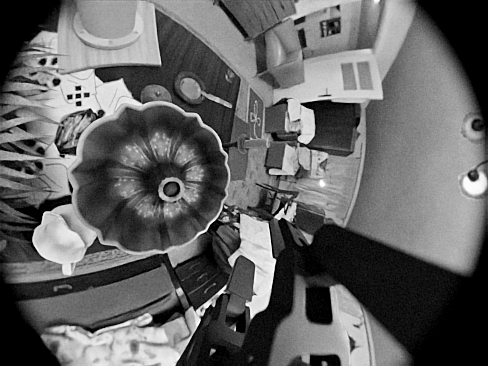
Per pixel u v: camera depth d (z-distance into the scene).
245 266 0.073
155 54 0.091
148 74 0.106
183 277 0.657
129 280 0.321
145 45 0.070
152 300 0.287
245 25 0.533
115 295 0.199
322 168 1.850
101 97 0.065
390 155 0.685
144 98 0.101
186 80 0.161
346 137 1.443
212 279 0.710
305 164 1.812
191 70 0.162
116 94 0.082
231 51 0.713
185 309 0.403
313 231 1.946
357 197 1.586
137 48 0.064
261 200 2.196
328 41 1.007
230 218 0.814
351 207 1.729
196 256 1.026
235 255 0.554
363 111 1.326
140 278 0.370
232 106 0.294
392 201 0.592
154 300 0.295
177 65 0.136
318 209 2.065
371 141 1.184
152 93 0.105
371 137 1.174
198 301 0.489
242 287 0.054
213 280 0.702
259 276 0.459
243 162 0.692
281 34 0.592
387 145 0.737
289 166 1.613
